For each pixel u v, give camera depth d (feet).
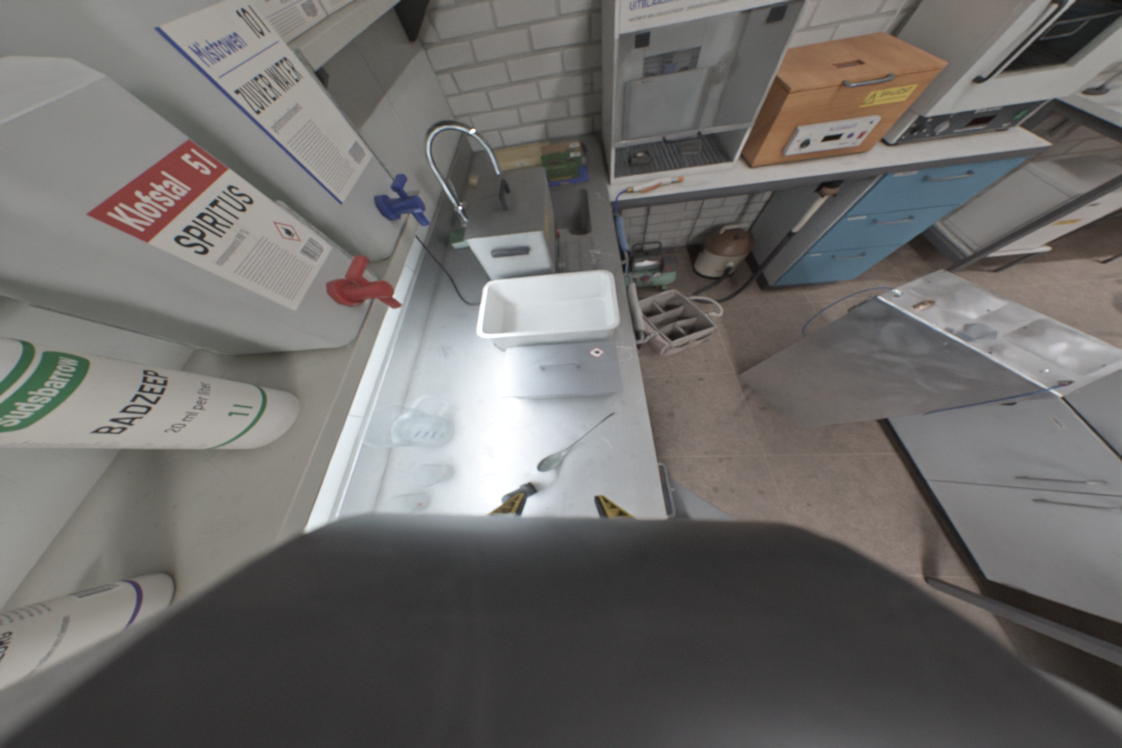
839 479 3.992
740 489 4.097
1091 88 3.523
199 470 0.874
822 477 4.032
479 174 3.994
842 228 3.980
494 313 2.314
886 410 2.985
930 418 3.528
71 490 0.865
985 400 2.229
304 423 0.907
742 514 3.946
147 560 0.759
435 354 2.498
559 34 3.155
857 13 3.041
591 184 3.482
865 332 2.687
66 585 0.756
